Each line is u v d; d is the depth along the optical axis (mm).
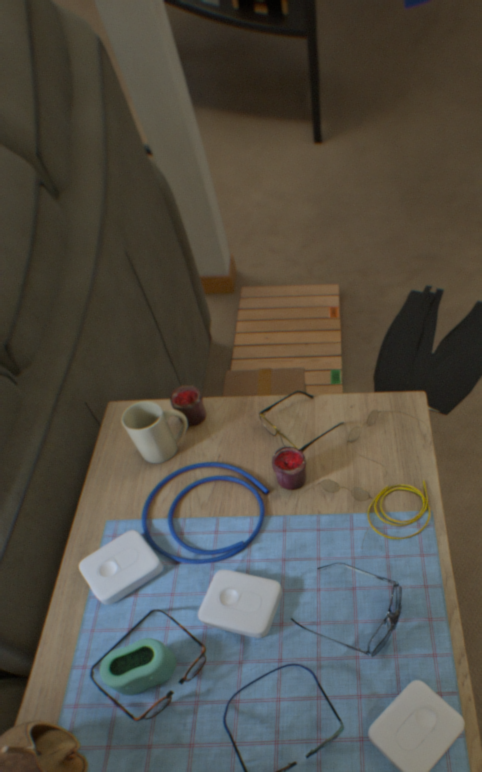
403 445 953
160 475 920
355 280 2495
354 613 780
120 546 815
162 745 685
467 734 691
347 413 995
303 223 2752
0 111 1198
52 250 1125
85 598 797
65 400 979
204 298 2038
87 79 1411
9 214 1084
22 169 1150
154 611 784
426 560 827
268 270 2543
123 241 1301
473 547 1716
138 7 1875
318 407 1004
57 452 936
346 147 3065
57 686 727
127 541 820
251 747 683
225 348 2239
